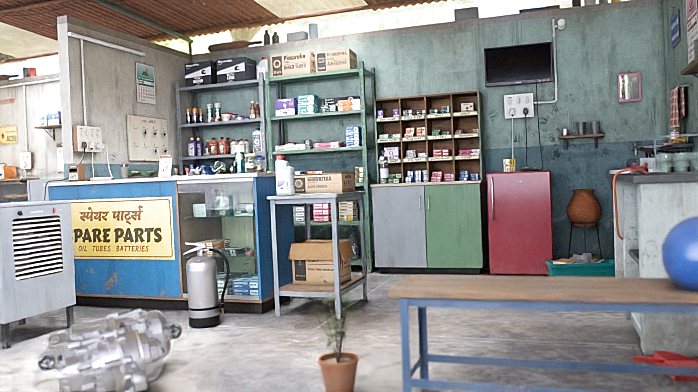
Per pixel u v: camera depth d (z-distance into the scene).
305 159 5.756
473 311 3.587
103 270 4.116
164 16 5.652
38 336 3.386
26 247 3.339
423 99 5.294
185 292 3.934
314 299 4.161
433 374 2.481
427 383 2.015
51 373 2.686
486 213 5.208
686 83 3.971
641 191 2.572
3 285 3.111
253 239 4.296
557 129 4.986
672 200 2.532
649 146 4.727
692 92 3.813
